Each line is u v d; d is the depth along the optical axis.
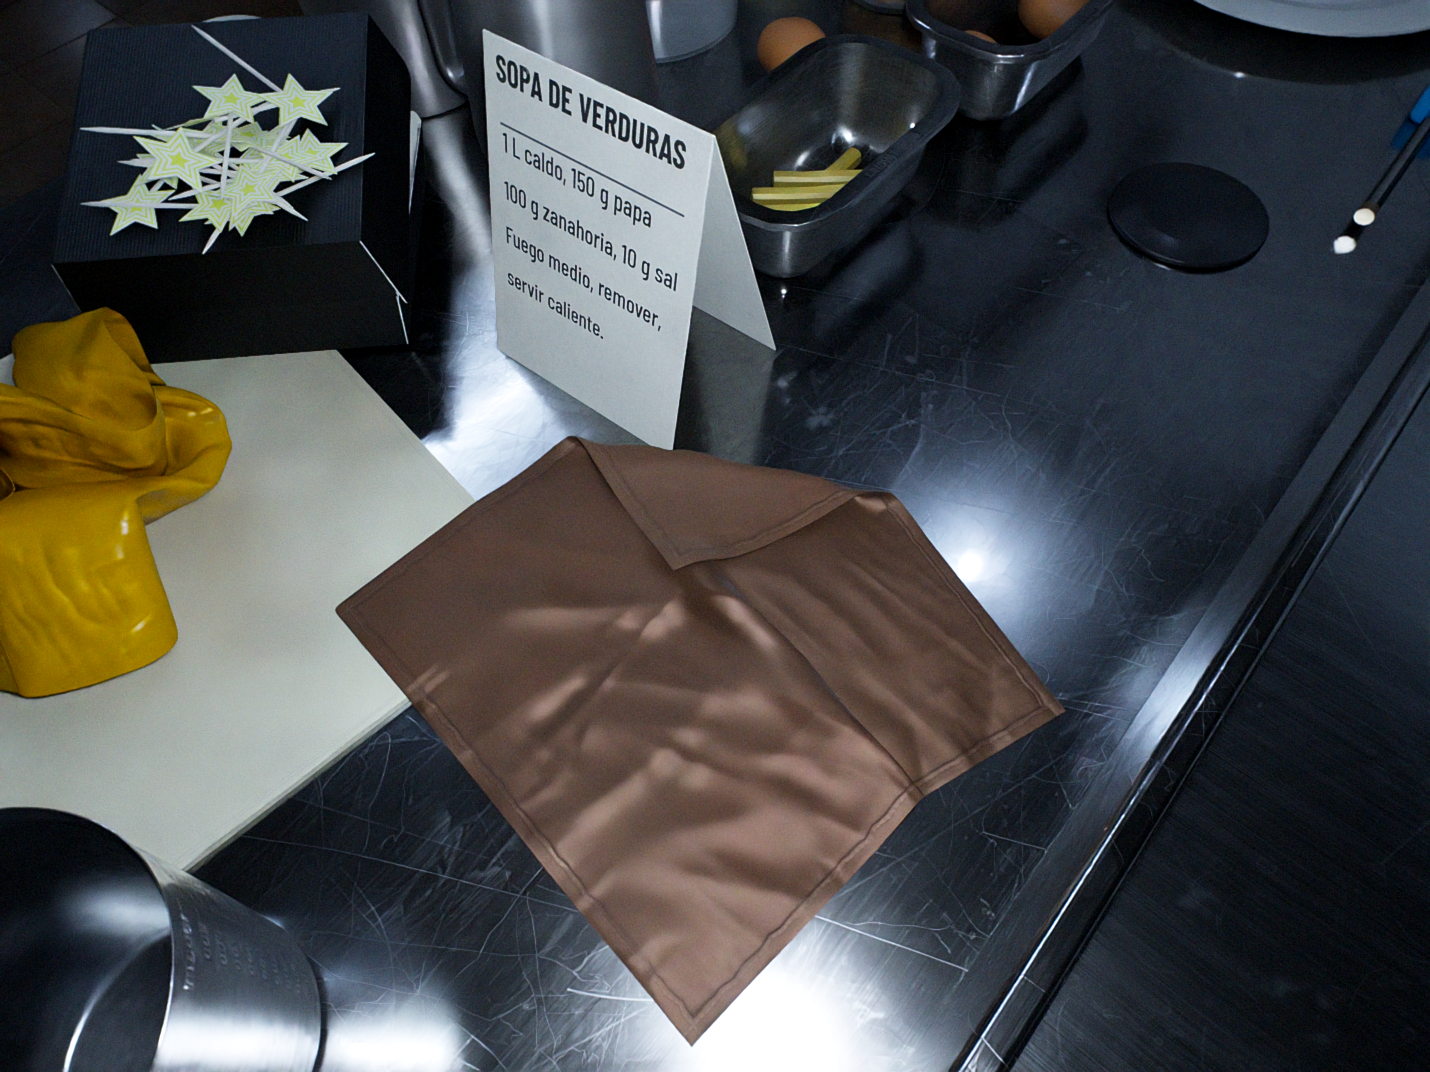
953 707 0.403
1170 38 0.652
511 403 0.502
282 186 0.461
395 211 0.497
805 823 0.379
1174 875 0.364
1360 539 0.439
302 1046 0.326
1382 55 0.633
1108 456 0.469
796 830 0.378
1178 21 0.663
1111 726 0.397
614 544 0.452
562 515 0.462
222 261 0.454
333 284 0.474
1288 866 0.365
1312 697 0.400
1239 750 0.389
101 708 0.414
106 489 0.393
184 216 0.447
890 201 0.575
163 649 0.408
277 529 0.460
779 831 0.378
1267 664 0.408
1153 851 0.369
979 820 0.378
